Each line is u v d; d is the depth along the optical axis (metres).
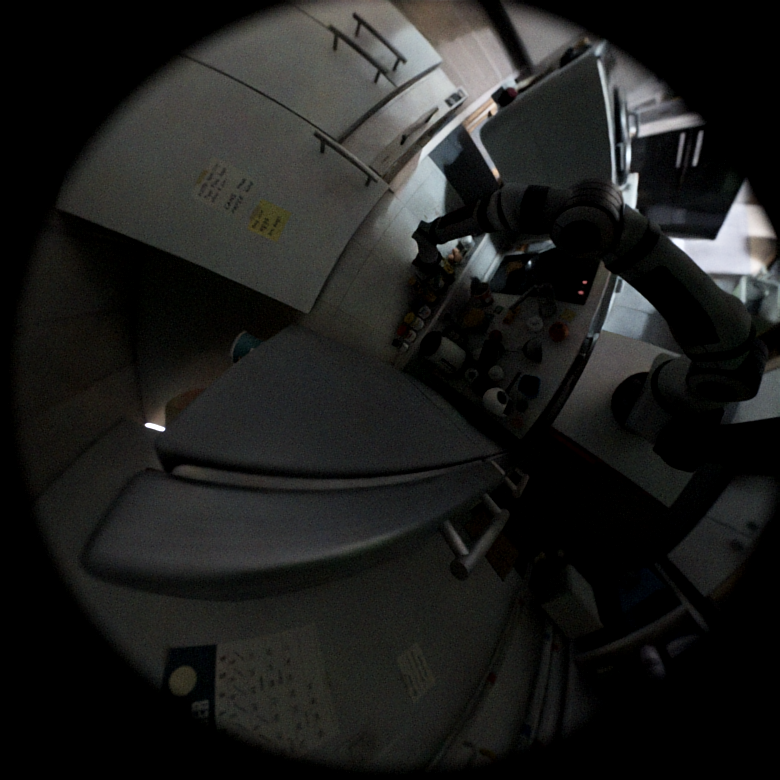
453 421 0.430
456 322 0.785
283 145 0.113
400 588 0.387
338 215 0.245
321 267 0.292
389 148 0.186
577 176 0.196
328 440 0.132
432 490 0.141
